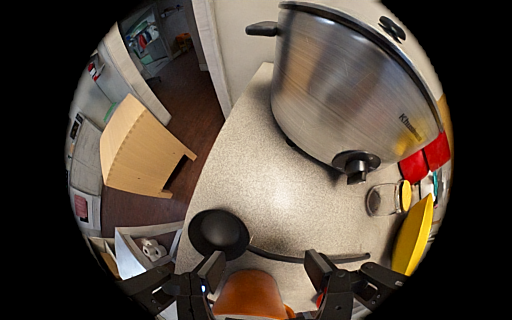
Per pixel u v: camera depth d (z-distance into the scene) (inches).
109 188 29.71
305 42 2.30
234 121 8.11
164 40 52.61
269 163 7.02
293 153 7.27
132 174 16.28
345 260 3.69
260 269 4.65
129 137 13.45
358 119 2.87
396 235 4.00
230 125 7.99
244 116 8.28
